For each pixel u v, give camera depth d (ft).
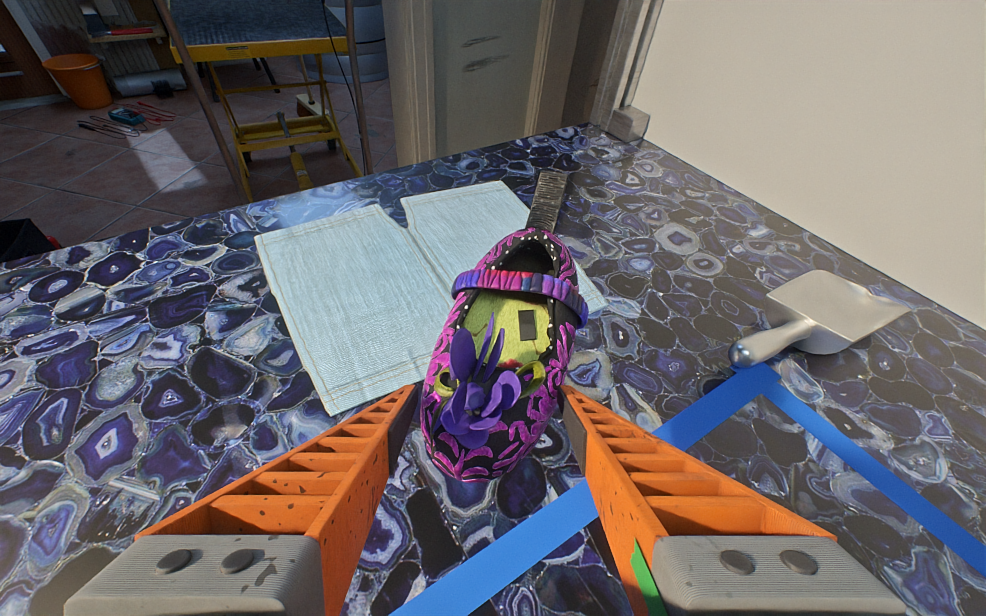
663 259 1.423
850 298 1.341
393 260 1.307
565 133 2.047
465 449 0.482
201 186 5.625
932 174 1.269
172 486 0.820
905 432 1.025
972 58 1.125
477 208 1.535
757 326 1.237
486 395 0.501
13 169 5.579
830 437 1.000
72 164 5.760
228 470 0.848
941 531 0.867
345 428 0.382
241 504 0.258
